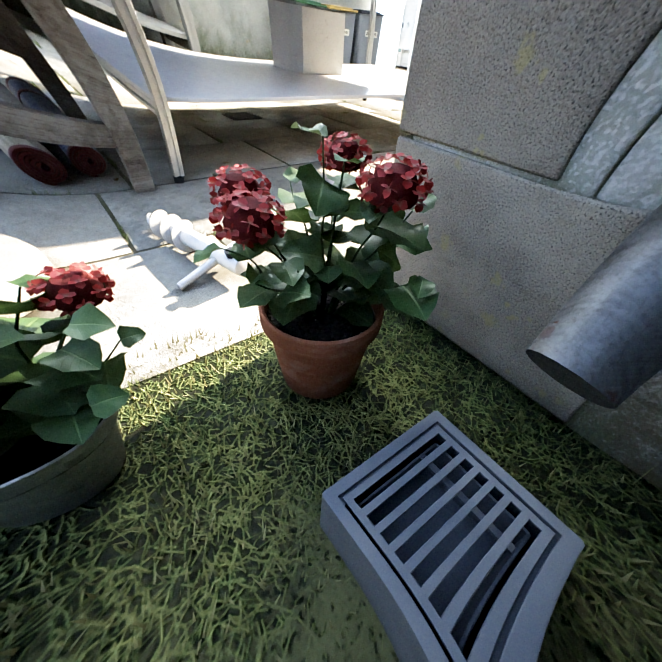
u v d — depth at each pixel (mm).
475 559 366
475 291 549
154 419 463
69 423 295
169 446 443
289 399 511
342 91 1398
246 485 413
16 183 991
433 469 377
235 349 581
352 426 485
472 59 432
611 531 412
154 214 822
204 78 1352
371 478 351
